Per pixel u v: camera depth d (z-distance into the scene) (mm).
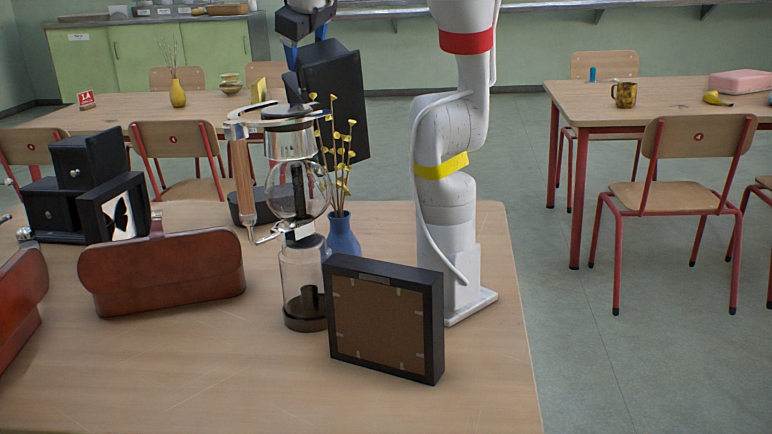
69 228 1349
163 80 3563
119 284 1005
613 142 4254
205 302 1077
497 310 1006
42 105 6521
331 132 1169
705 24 5461
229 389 855
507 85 5865
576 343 2129
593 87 2869
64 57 5742
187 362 919
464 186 931
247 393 845
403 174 3867
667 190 2349
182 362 920
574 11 5553
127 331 1007
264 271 1177
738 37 5467
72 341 988
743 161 3755
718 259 2630
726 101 2492
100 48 5667
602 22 5558
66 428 800
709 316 2238
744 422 1741
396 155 4243
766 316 2219
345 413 798
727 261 2593
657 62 5626
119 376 896
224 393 848
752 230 2871
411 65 5906
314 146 893
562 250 2785
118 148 1325
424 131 892
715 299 2341
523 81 5833
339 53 1138
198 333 990
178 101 2938
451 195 925
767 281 2442
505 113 5167
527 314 2314
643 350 2073
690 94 2638
